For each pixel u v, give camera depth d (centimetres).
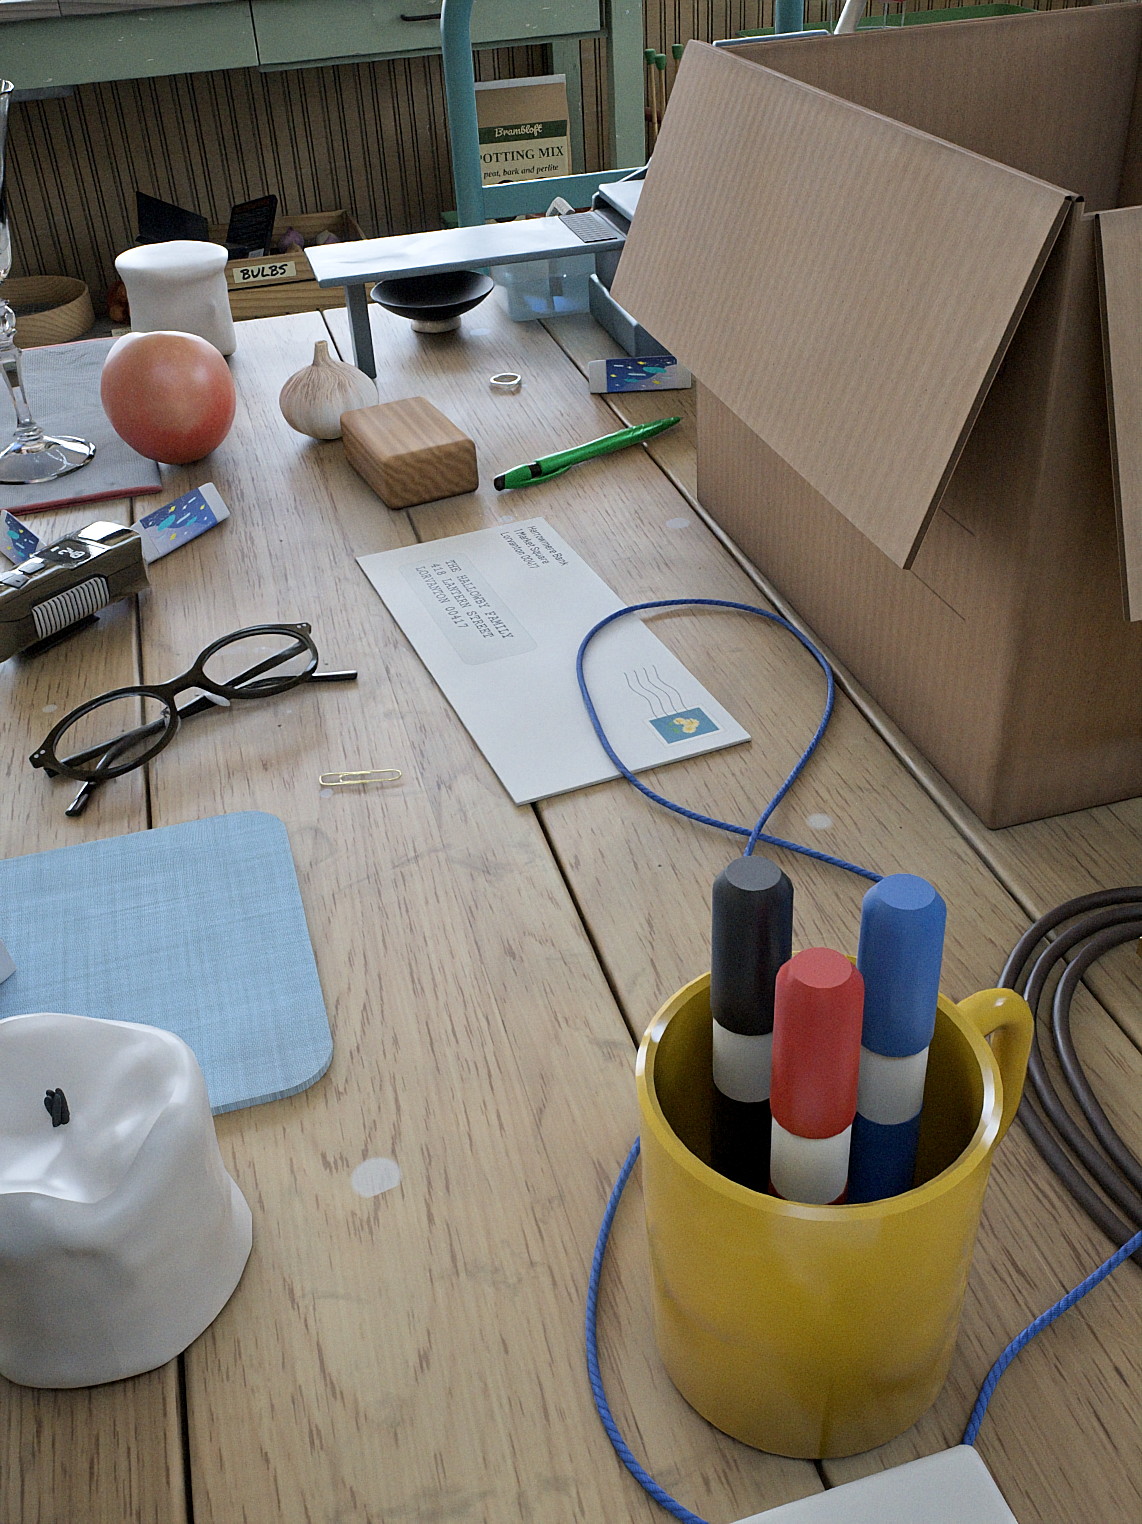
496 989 49.9
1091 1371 37.3
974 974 49.3
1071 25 72.0
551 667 66.7
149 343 83.9
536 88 333.5
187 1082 37.2
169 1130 35.8
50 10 265.8
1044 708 52.7
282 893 54.2
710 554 75.6
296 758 62.1
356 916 53.5
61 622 69.7
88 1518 35.5
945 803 57.2
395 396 96.6
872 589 61.0
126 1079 37.9
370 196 356.6
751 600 71.3
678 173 67.0
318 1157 44.3
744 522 74.1
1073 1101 44.6
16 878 55.8
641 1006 48.9
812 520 65.6
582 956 51.1
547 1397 37.5
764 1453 36.0
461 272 109.7
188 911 53.6
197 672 64.4
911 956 30.8
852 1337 32.5
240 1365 38.7
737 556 75.5
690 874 54.4
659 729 62.1
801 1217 30.1
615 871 54.8
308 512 82.4
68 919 53.6
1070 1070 44.9
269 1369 38.6
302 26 280.5
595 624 69.8
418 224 363.1
